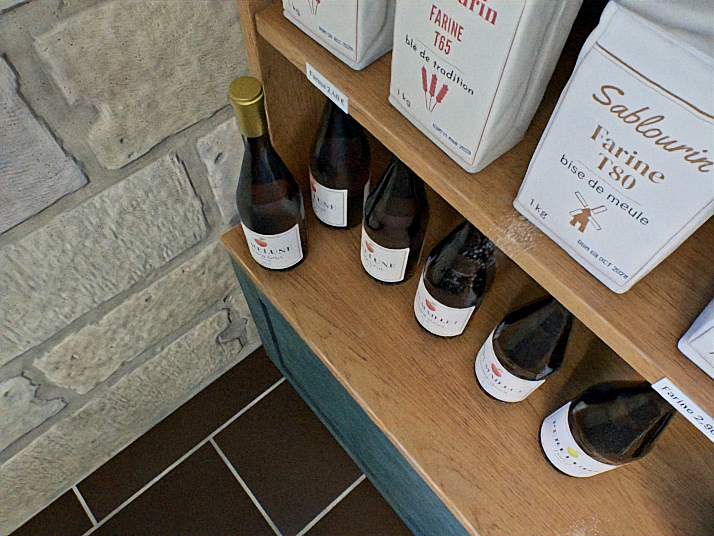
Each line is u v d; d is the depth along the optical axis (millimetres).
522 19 323
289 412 1308
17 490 1074
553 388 715
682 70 270
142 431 1276
